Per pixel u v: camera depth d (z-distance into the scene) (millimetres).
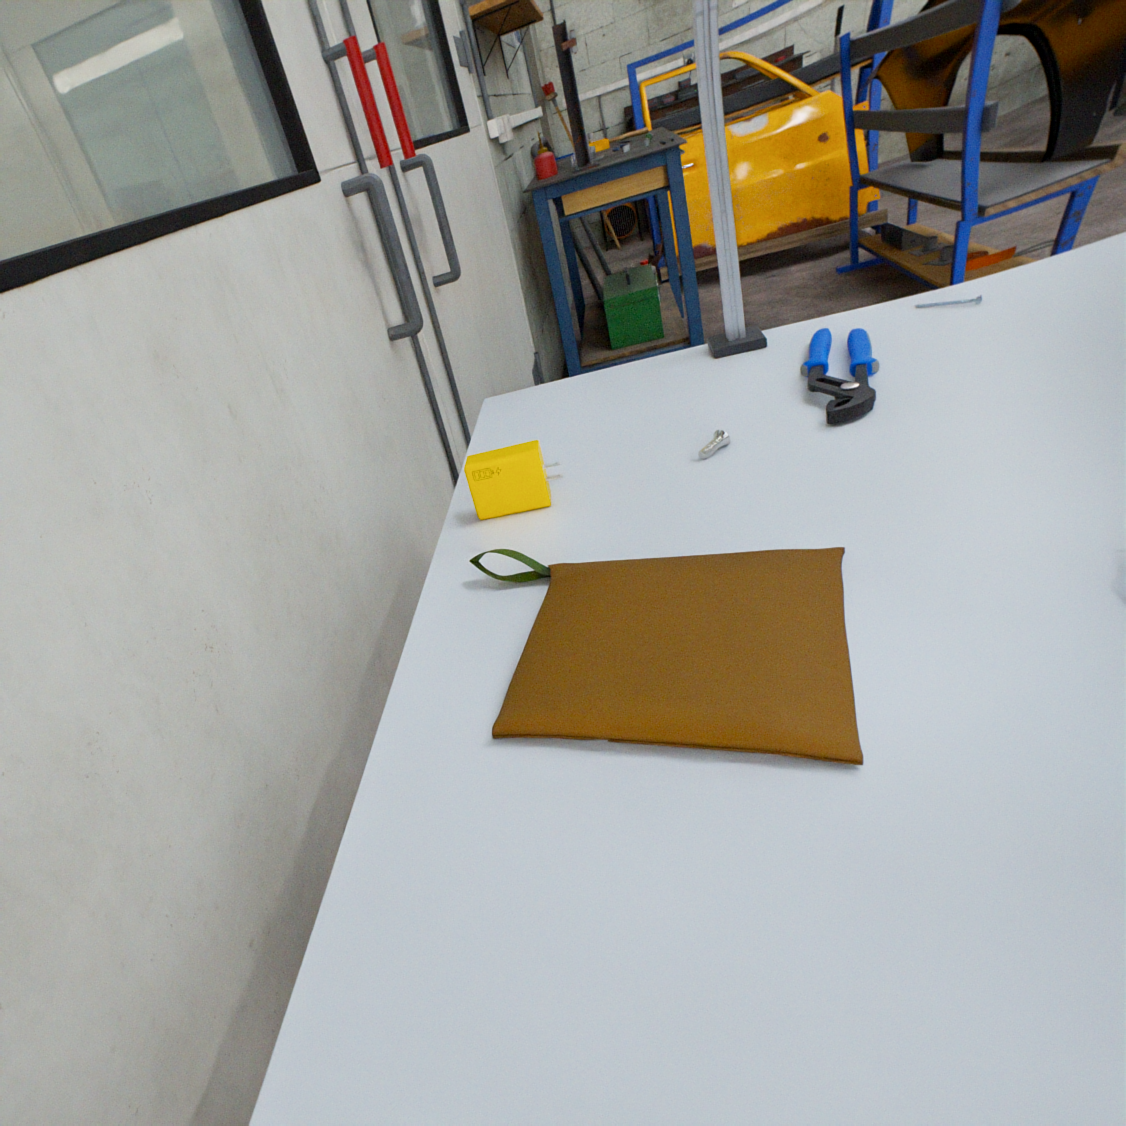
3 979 412
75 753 484
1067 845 308
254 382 776
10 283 486
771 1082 266
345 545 929
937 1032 267
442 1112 290
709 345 929
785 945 304
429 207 1607
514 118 3140
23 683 455
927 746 362
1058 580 429
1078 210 2469
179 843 565
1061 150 2548
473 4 2735
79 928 466
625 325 3063
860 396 663
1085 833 311
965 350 715
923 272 2947
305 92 1031
